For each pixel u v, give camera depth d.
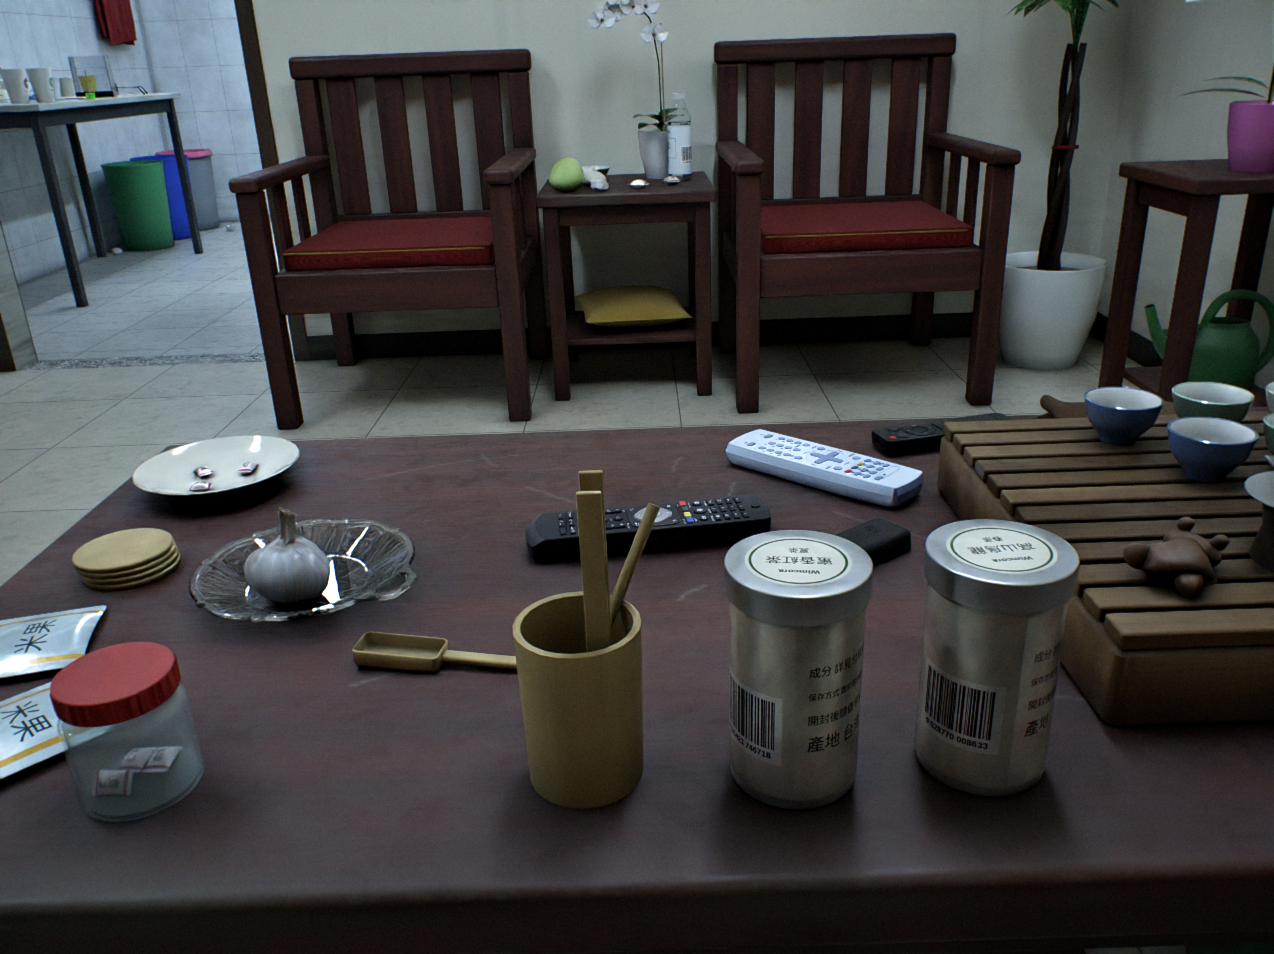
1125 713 0.586
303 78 2.872
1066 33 2.927
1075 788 0.545
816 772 0.527
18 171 4.690
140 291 4.404
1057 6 2.900
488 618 0.732
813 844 0.513
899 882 0.492
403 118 2.929
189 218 5.187
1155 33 2.781
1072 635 0.631
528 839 0.523
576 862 0.507
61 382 3.135
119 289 4.461
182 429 2.683
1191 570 0.596
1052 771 0.558
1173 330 2.041
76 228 5.158
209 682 0.668
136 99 4.569
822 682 0.506
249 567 0.740
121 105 4.513
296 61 2.851
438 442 1.075
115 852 0.525
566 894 0.492
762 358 3.115
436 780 0.569
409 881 0.499
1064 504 0.736
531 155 2.836
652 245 3.145
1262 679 0.578
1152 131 2.815
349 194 3.009
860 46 2.849
